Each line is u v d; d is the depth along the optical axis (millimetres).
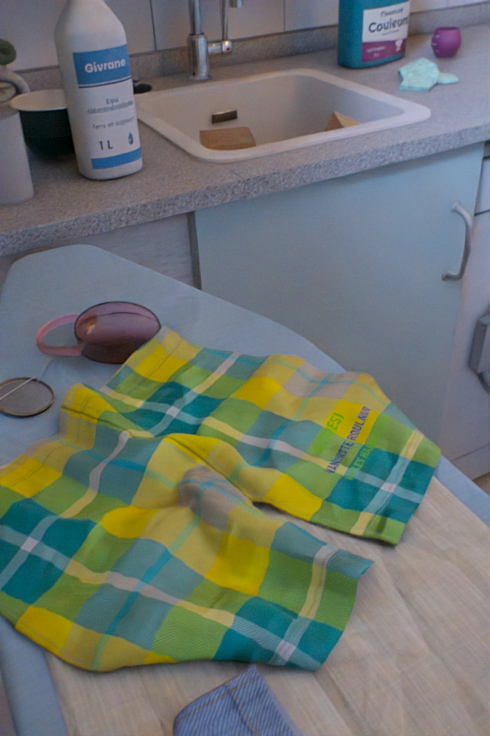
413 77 1306
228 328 672
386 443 520
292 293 1101
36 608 412
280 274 1071
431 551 443
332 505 476
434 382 1389
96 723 362
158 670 385
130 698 372
